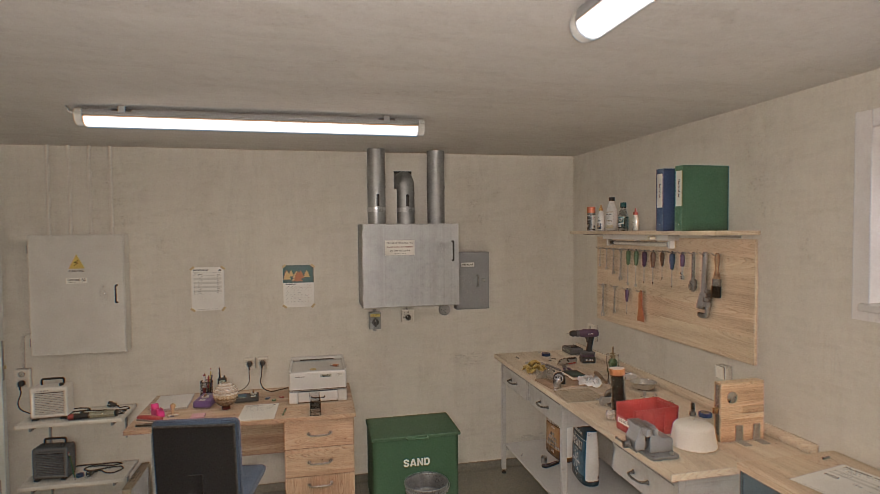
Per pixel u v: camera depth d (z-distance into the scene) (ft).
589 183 13.380
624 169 11.866
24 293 11.579
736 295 8.643
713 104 8.336
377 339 13.239
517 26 5.049
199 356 12.376
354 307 13.093
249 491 9.694
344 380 11.742
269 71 6.392
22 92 7.231
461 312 13.673
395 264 12.113
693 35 5.331
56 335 11.383
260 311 12.629
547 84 7.088
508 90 7.375
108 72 6.369
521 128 10.169
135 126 8.160
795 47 5.718
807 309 7.514
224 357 12.493
